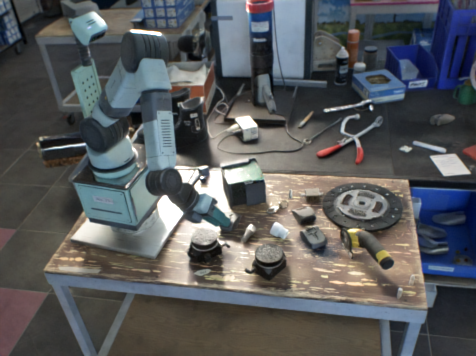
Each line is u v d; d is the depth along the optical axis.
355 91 2.450
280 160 2.003
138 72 1.144
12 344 2.369
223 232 1.658
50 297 2.598
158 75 1.137
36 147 3.962
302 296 1.402
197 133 2.141
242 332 2.060
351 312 1.398
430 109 2.229
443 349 2.116
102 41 3.634
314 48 2.628
